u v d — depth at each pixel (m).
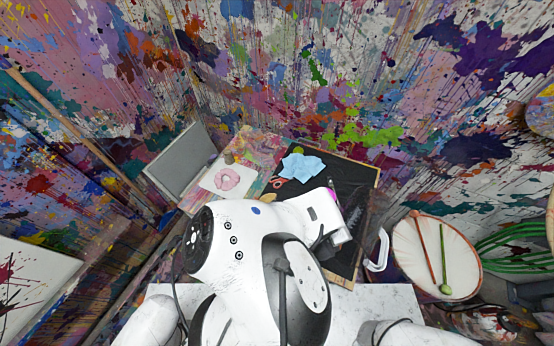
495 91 0.749
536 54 0.640
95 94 0.921
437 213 1.326
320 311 0.196
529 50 0.641
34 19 0.691
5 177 0.726
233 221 0.215
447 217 1.316
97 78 0.907
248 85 1.198
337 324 0.800
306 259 0.227
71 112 0.865
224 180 1.087
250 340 0.188
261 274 0.199
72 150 0.915
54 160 0.835
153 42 1.072
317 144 1.257
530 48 0.633
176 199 1.531
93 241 1.087
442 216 1.333
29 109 0.752
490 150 0.905
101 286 1.253
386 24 0.735
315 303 0.196
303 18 0.830
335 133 1.189
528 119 0.717
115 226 1.135
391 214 1.534
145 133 1.213
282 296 0.176
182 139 1.444
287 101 1.165
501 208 1.098
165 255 1.603
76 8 0.772
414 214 1.129
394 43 0.765
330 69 0.933
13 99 0.709
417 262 1.032
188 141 1.491
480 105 0.800
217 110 1.484
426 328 0.505
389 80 0.864
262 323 0.182
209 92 1.380
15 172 0.745
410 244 1.084
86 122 0.926
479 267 1.020
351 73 0.908
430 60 0.757
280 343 0.161
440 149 1.000
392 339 0.478
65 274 0.958
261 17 0.894
